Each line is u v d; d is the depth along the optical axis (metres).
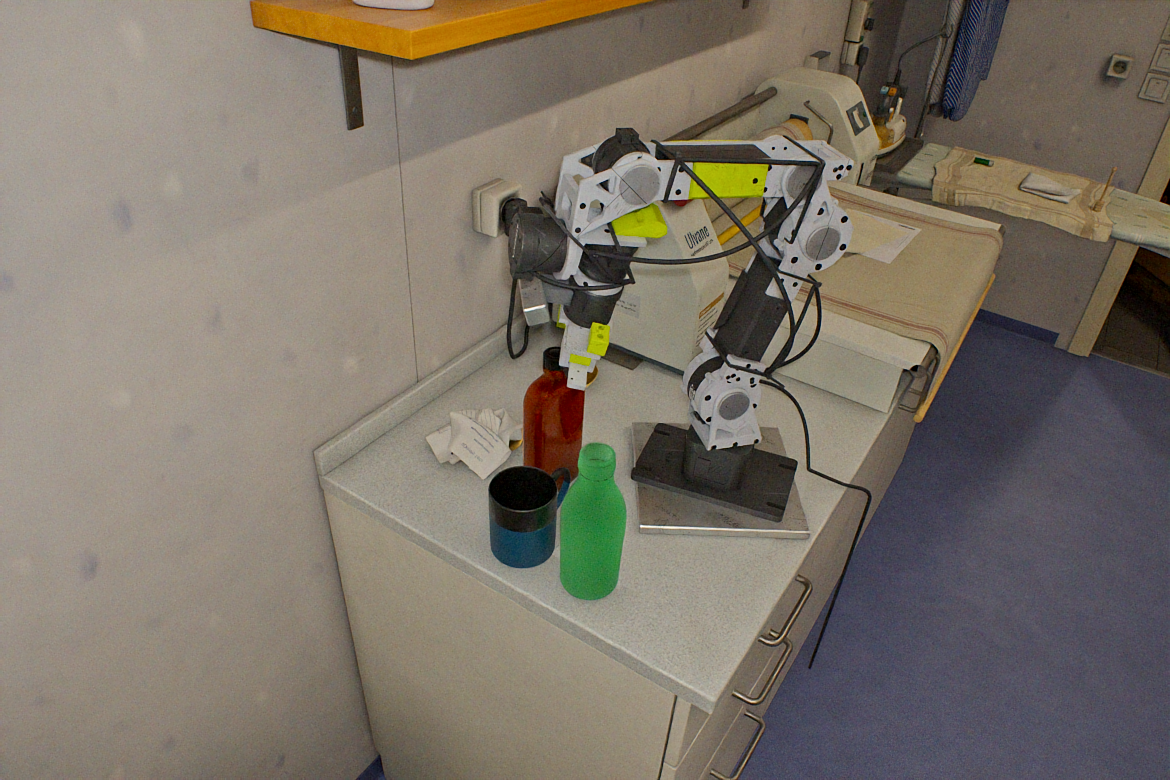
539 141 1.273
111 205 0.738
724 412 1.010
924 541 2.181
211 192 0.822
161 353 0.841
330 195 0.958
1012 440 2.567
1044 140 2.757
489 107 1.142
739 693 1.117
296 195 0.916
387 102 0.979
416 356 1.211
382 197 1.032
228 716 1.140
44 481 0.778
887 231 1.611
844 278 1.435
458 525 1.045
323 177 0.939
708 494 1.077
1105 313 2.905
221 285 0.875
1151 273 3.159
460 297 1.250
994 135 2.842
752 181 0.835
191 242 0.824
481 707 1.173
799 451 1.199
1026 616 1.979
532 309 0.871
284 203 0.906
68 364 0.758
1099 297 2.881
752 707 1.397
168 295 0.824
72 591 0.849
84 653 0.890
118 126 0.716
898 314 1.335
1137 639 1.928
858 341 1.261
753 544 1.040
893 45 2.861
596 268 0.867
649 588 0.973
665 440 1.167
